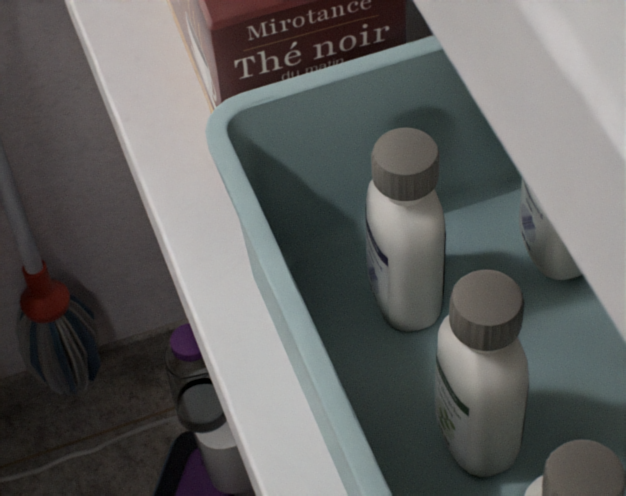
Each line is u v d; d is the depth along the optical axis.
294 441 0.452
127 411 2.033
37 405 2.047
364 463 0.361
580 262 0.114
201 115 0.543
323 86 0.447
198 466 1.916
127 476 1.968
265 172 0.466
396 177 0.418
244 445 0.453
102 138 1.710
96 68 0.563
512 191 0.508
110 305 1.955
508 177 0.509
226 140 0.433
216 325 0.482
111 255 1.877
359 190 0.488
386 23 0.494
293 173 0.471
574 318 0.473
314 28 0.485
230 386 0.466
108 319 1.976
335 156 0.472
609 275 0.109
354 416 0.371
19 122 1.644
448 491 0.436
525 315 0.475
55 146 1.693
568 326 0.471
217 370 0.471
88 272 1.886
